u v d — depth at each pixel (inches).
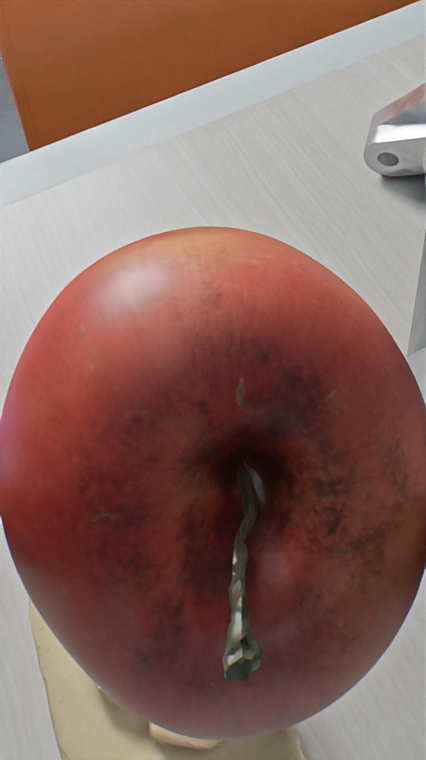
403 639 9.99
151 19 24.08
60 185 15.74
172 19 24.45
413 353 10.27
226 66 25.98
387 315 13.56
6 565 10.57
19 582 10.42
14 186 15.79
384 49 19.29
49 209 15.26
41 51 22.28
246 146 16.63
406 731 9.29
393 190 15.73
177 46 24.84
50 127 23.06
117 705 8.49
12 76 21.87
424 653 9.88
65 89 23.04
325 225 15.04
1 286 13.92
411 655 9.86
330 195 15.62
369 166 15.85
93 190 15.65
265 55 26.50
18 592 10.33
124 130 17.04
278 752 8.21
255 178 15.94
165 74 24.93
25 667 9.72
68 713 8.46
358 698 9.52
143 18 23.94
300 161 16.31
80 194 15.56
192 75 25.46
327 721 9.35
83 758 8.17
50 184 15.84
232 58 25.98
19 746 9.14
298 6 26.32
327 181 15.90
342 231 14.94
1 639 9.94
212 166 16.18
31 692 9.53
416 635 10.02
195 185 15.78
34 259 14.37
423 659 9.83
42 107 22.71
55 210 15.25
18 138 56.93
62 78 22.89
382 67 18.67
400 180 15.94
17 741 9.18
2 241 14.67
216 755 8.14
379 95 17.90
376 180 15.93
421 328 10.76
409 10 20.55
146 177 15.93
